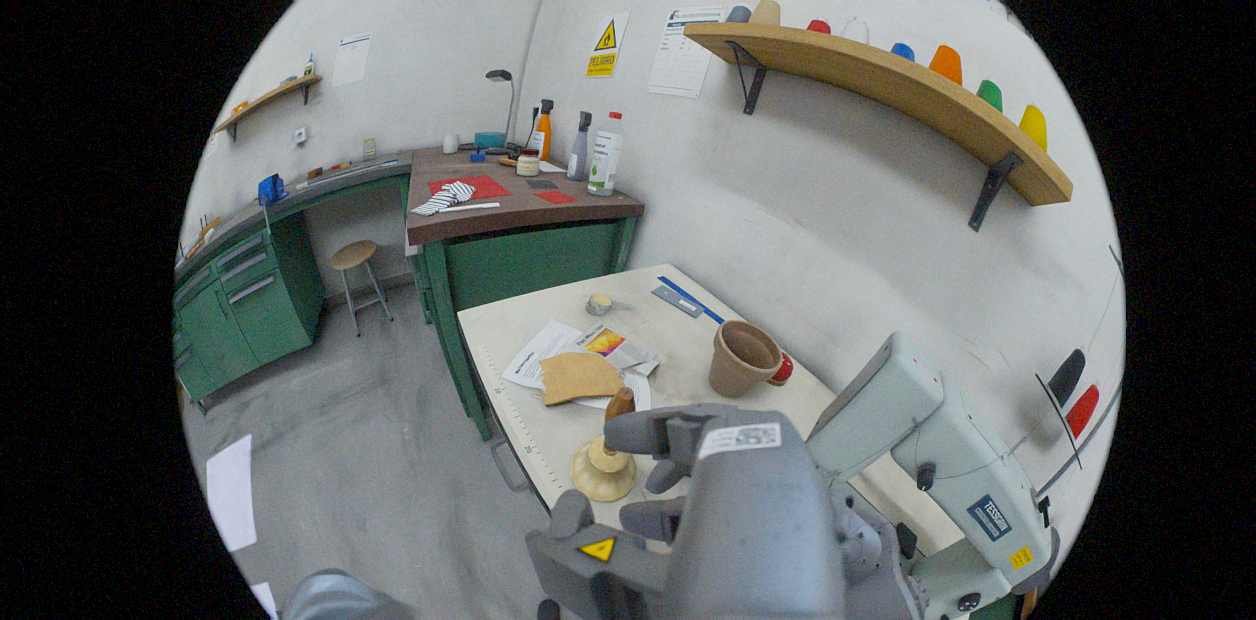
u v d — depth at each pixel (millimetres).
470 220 492
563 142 1067
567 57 886
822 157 434
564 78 941
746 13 328
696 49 517
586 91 866
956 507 132
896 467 392
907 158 311
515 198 615
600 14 674
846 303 487
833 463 251
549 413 354
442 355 1216
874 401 208
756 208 578
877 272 424
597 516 268
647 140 741
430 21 612
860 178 394
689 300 656
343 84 499
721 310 668
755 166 545
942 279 326
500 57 1052
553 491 276
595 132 897
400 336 1203
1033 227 142
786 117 452
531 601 581
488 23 841
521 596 584
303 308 722
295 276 650
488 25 851
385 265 1337
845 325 499
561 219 647
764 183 544
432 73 861
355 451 687
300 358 787
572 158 817
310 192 497
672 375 466
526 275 744
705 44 402
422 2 481
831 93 364
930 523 284
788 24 341
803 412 466
